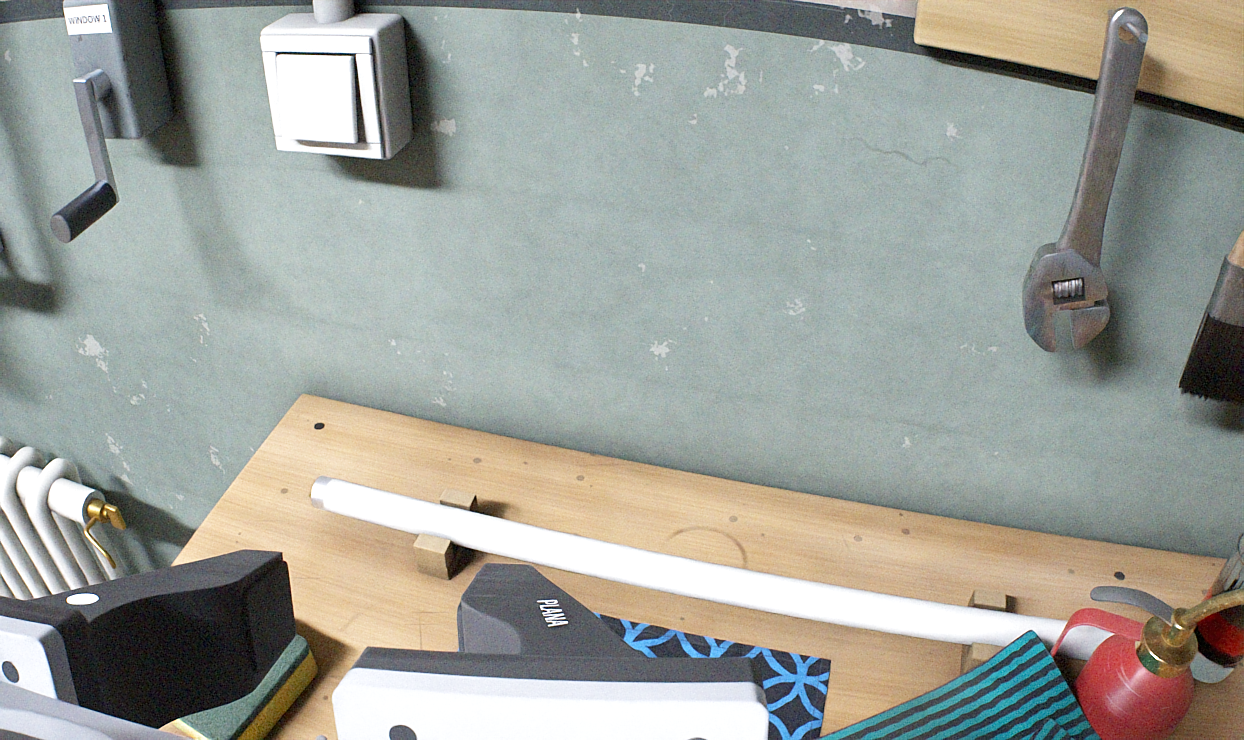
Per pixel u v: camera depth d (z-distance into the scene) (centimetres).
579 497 70.7
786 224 58.7
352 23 55.2
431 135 61.9
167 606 13.5
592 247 63.8
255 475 72.0
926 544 66.4
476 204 64.3
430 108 60.6
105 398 92.1
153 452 95.0
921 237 56.4
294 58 55.5
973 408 62.7
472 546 63.7
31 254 82.0
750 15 51.2
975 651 54.9
